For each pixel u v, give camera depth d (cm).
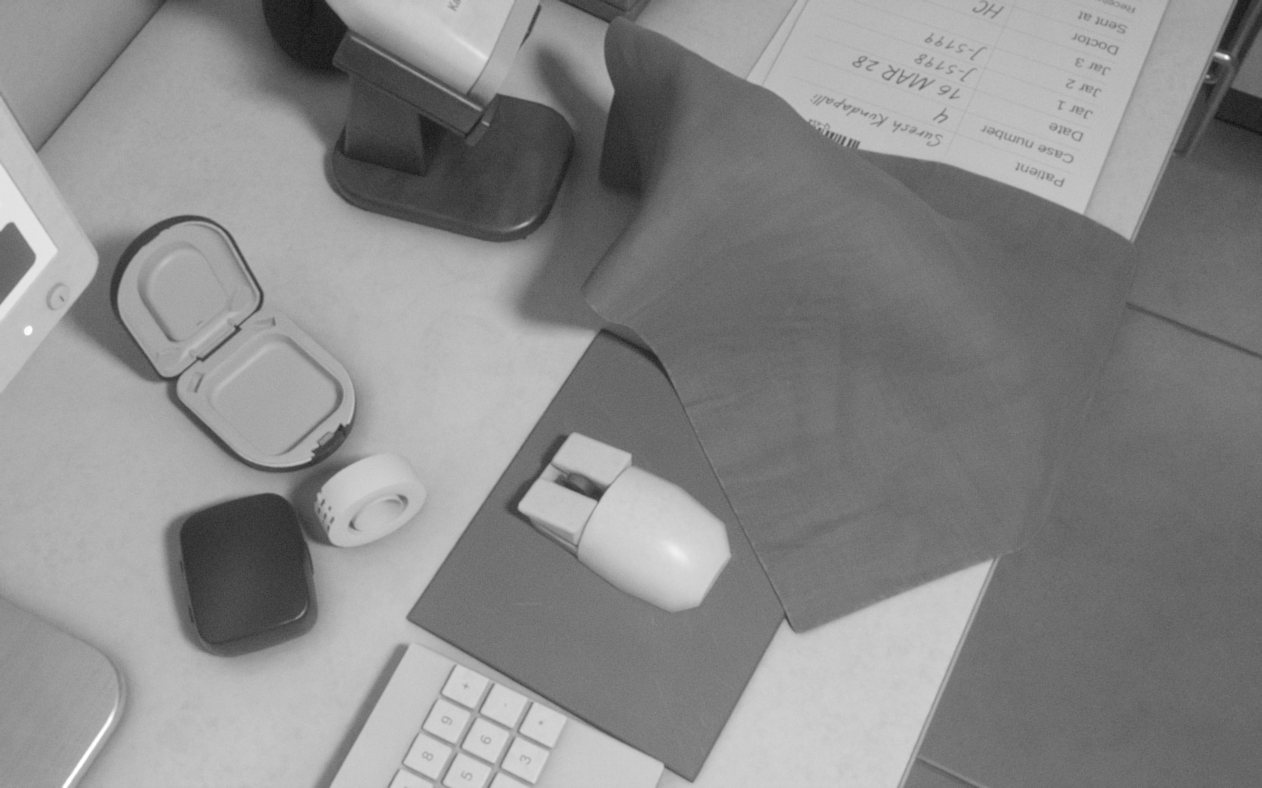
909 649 75.9
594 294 74.6
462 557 78.3
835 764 73.3
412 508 78.3
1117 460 162.8
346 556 78.8
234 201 89.5
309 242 88.0
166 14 96.3
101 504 80.4
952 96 91.9
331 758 73.8
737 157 72.4
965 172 88.9
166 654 76.4
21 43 86.9
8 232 61.8
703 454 80.8
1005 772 147.4
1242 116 178.9
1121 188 88.8
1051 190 88.5
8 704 74.2
